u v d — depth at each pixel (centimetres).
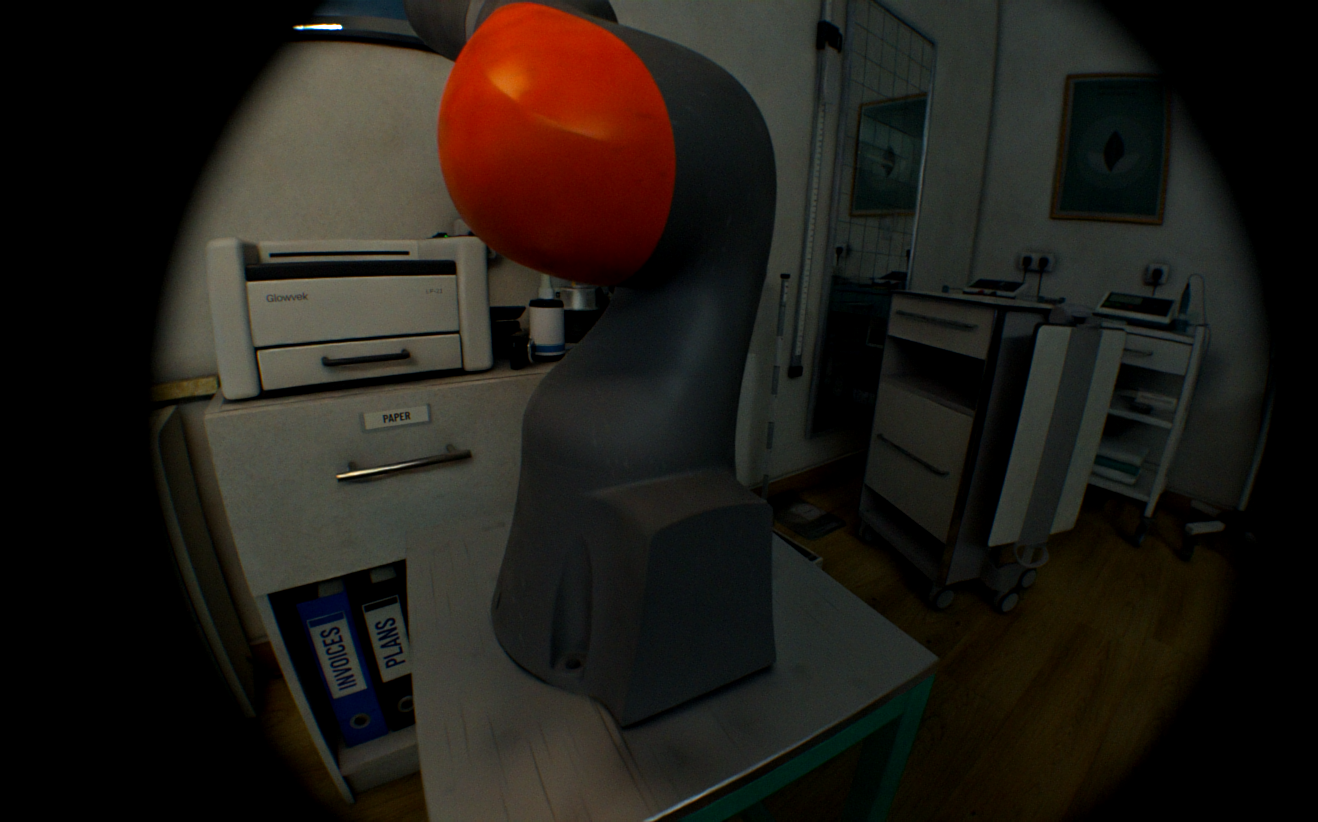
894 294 150.3
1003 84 232.6
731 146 29.7
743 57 137.6
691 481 33.3
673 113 26.6
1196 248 183.0
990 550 135.5
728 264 34.2
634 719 31.2
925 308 137.4
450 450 67.8
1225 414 183.1
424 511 69.4
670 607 30.0
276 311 55.1
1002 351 117.0
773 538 55.4
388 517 66.2
